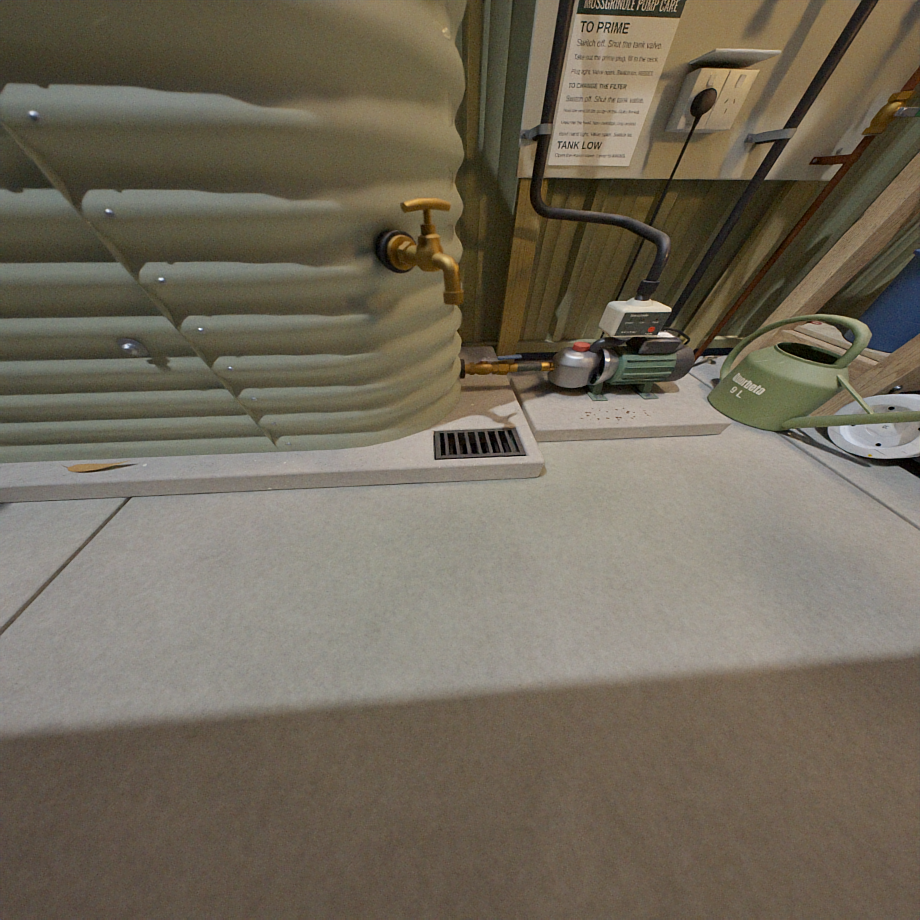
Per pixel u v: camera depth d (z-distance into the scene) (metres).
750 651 0.447
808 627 0.472
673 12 0.547
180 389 0.527
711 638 0.460
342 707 0.396
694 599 0.505
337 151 0.320
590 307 1.090
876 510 0.648
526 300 1.053
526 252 0.872
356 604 0.496
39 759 0.359
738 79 0.590
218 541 0.583
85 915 0.282
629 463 0.758
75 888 0.293
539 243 0.909
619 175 0.732
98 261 0.361
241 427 0.607
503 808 0.332
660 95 0.629
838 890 0.294
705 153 0.709
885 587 0.521
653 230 0.647
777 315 0.991
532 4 0.574
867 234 0.776
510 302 0.992
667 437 0.839
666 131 0.668
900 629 0.471
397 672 0.426
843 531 0.607
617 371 0.827
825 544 0.585
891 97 0.612
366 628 0.469
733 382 0.890
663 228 0.899
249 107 0.274
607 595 0.509
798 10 0.555
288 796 0.338
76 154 0.288
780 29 0.571
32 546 0.573
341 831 0.320
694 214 0.873
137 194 0.312
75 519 0.621
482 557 0.561
